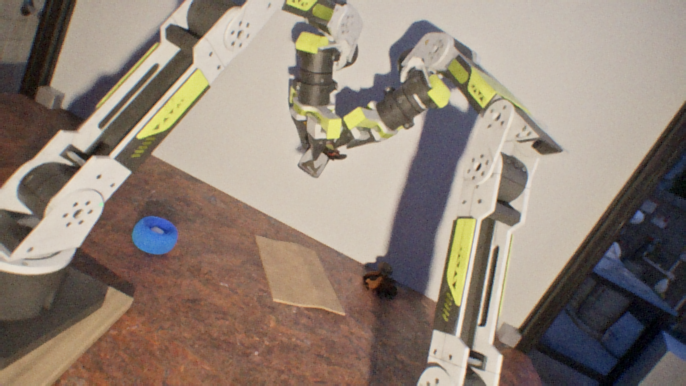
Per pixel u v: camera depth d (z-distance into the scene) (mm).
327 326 794
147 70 520
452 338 505
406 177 1038
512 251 1067
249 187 1072
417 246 1081
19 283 449
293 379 637
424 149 1018
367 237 1084
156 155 1067
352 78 988
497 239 563
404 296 1054
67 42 1011
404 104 753
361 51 971
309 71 760
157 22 985
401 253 1089
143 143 496
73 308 517
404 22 949
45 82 1023
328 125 739
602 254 1012
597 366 3667
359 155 1032
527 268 1076
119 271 659
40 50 989
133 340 561
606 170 1001
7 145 804
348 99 1000
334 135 753
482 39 947
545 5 921
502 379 930
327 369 692
